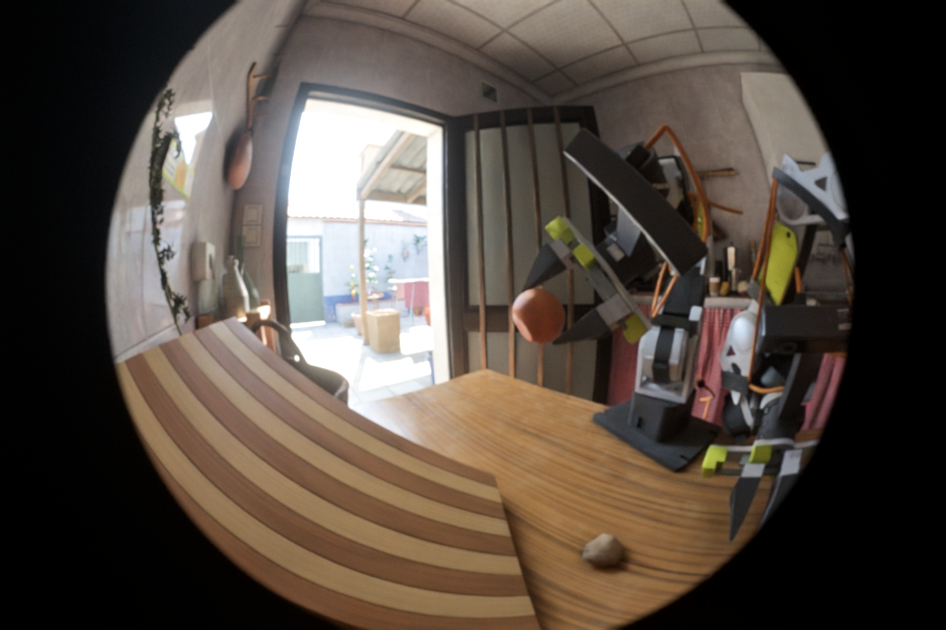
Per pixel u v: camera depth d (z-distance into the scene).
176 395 0.073
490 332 1.361
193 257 0.340
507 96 1.721
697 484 0.163
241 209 0.741
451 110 1.395
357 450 0.166
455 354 1.386
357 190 3.465
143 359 0.058
